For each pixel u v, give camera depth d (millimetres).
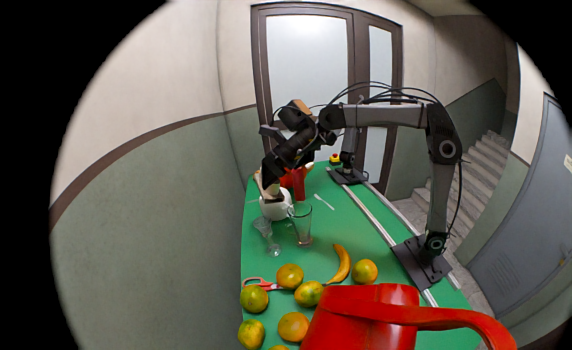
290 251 538
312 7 336
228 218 879
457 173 1739
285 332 288
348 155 766
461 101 1052
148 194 245
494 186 1222
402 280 433
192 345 263
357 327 203
